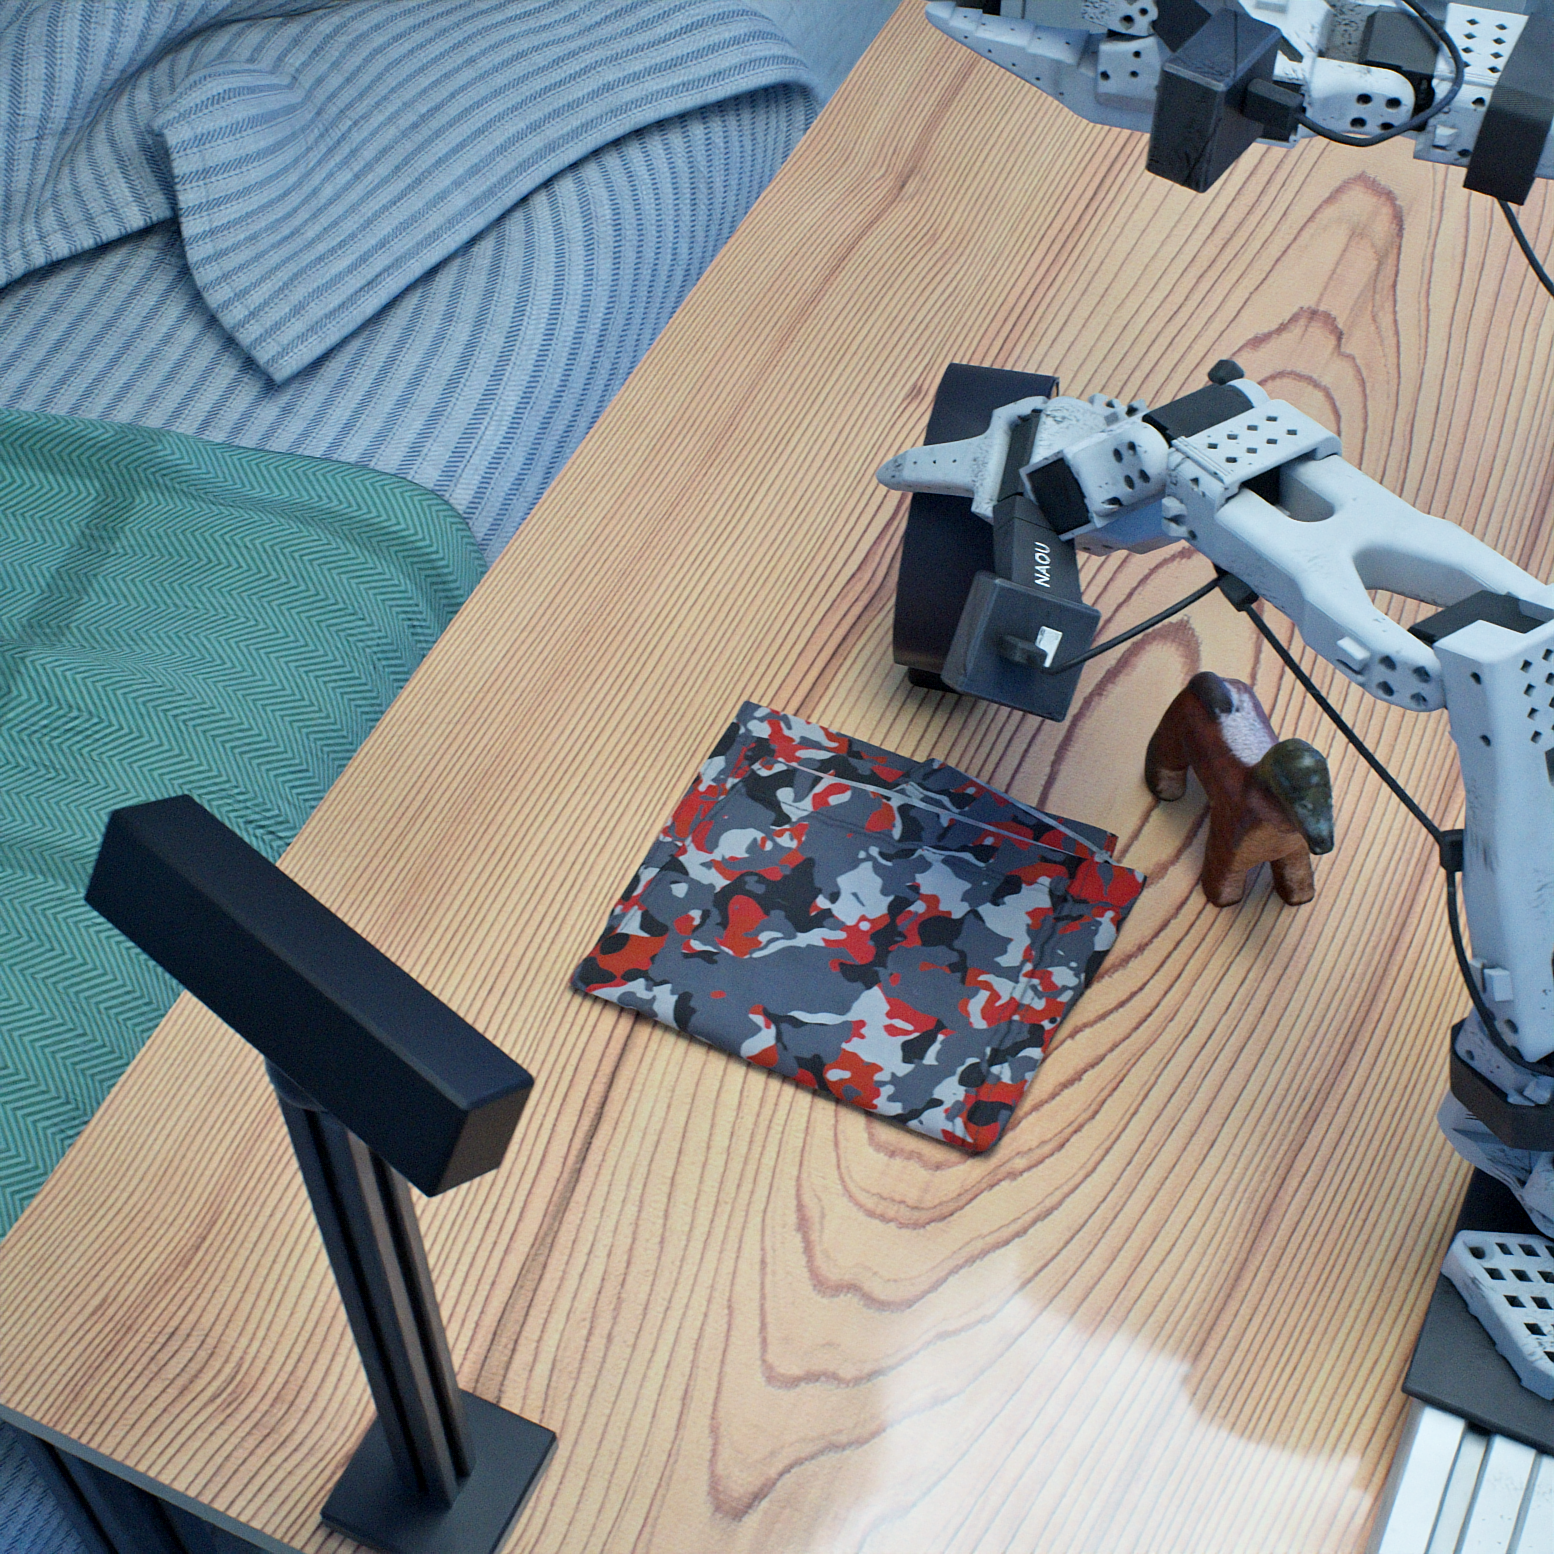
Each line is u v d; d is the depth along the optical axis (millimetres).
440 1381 760
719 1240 891
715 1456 842
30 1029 1167
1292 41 837
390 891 983
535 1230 893
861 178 1250
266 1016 567
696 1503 832
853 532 1102
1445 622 731
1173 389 1159
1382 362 1171
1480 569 749
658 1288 879
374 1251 662
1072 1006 941
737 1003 936
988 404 965
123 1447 842
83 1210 897
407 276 1456
